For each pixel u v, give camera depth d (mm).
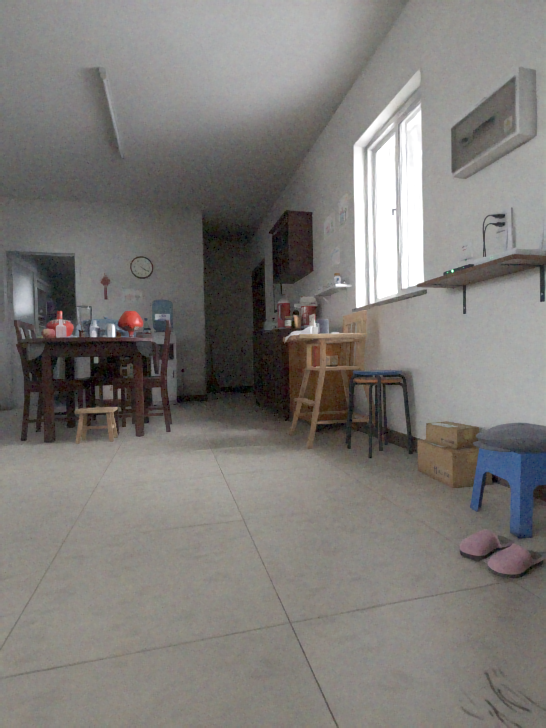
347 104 3279
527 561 1094
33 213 5235
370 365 3018
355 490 1796
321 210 3891
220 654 818
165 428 3531
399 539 1310
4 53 2770
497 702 691
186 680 753
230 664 790
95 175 4616
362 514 1523
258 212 5905
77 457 2531
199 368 5787
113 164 4367
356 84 3117
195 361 5771
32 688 743
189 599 1008
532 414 1672
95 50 2761
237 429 3403
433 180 2251
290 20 2551
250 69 2976
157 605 986
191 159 4296
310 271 4143
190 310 5744
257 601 993
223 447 2725
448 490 1769
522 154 1686
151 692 728
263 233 6261
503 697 700
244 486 1886
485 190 1887
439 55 2175
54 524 1492
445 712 674
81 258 5384
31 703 710
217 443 2858
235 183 4909
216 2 2410
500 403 1834
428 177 2293
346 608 958
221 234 6911
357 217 3207
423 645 831
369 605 967
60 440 3093
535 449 1338
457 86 2048
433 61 2224
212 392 7017
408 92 2561
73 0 2376
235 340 7267
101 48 2745
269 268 5949
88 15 2481
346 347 3264
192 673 770
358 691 720
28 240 5225
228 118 3577
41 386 3137
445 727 647
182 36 2658
